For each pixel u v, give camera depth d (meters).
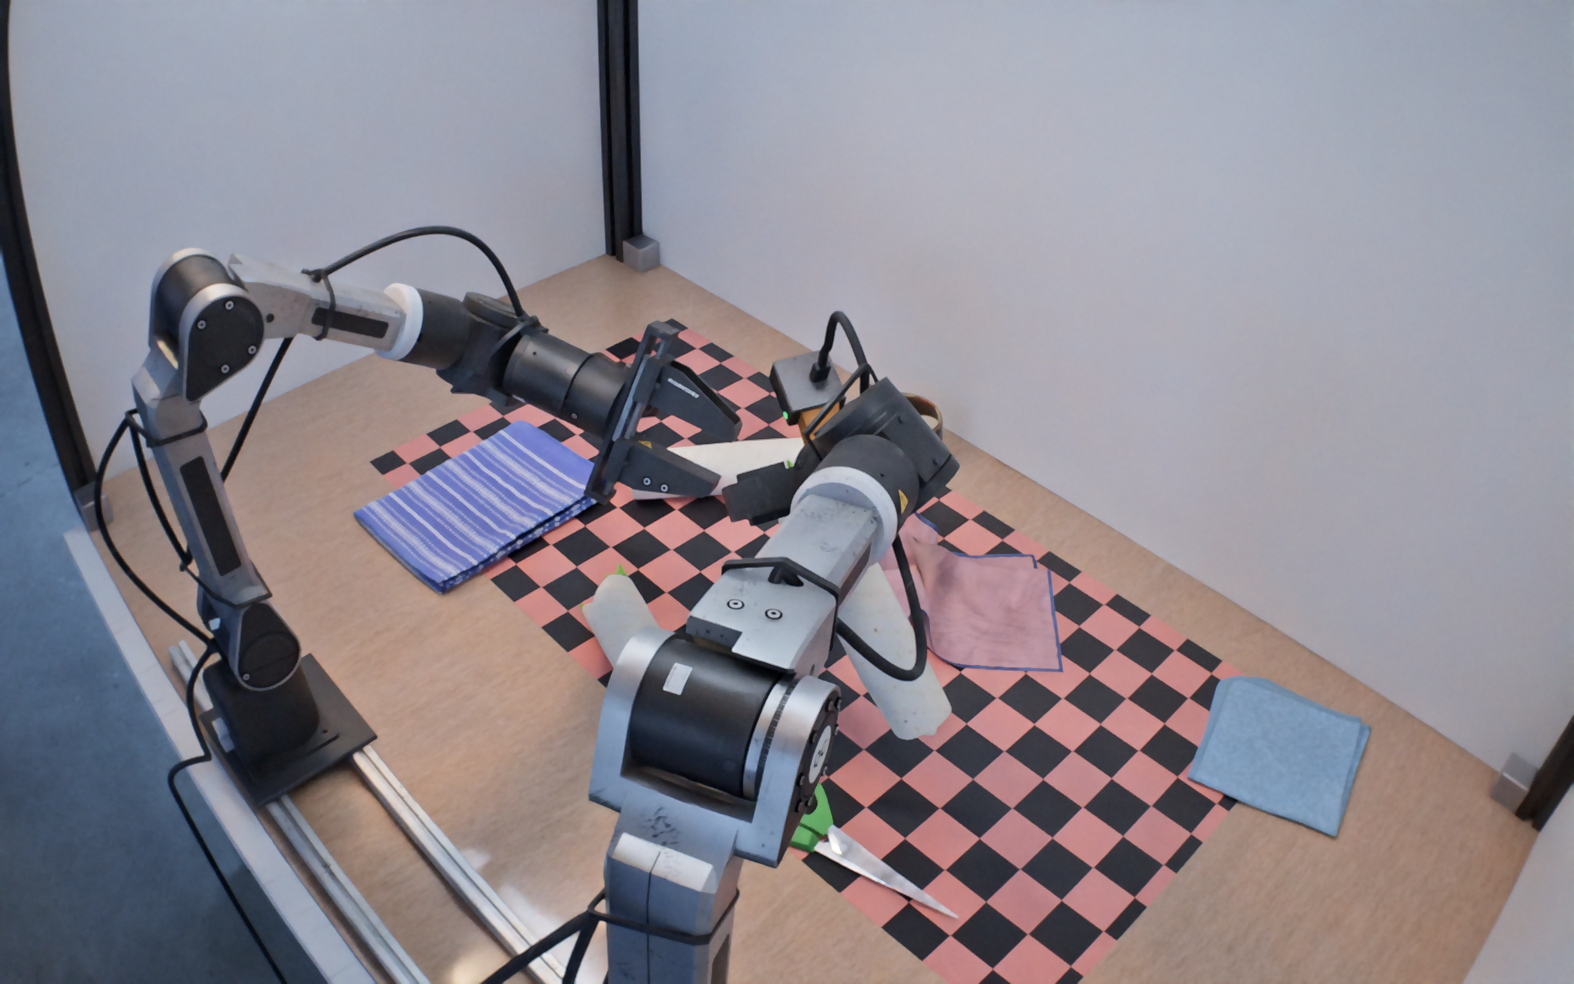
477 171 1.501
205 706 1.019
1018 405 1.327
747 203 1.518
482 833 0.964
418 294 0.891
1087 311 1.201
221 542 0.843
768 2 1.335
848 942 0.902
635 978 0.540
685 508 1.299
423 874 0.927
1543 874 0.773
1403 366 0.959
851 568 0.606
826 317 1.501
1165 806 1.008
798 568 0.567
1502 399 0.894
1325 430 1.048
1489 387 0.900
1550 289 0.817
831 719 0.528
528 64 1.474
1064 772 1.038
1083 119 1.103
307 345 1.434
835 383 0.850
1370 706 1.099
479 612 1.165
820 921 0.916
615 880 0.508
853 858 0.956
